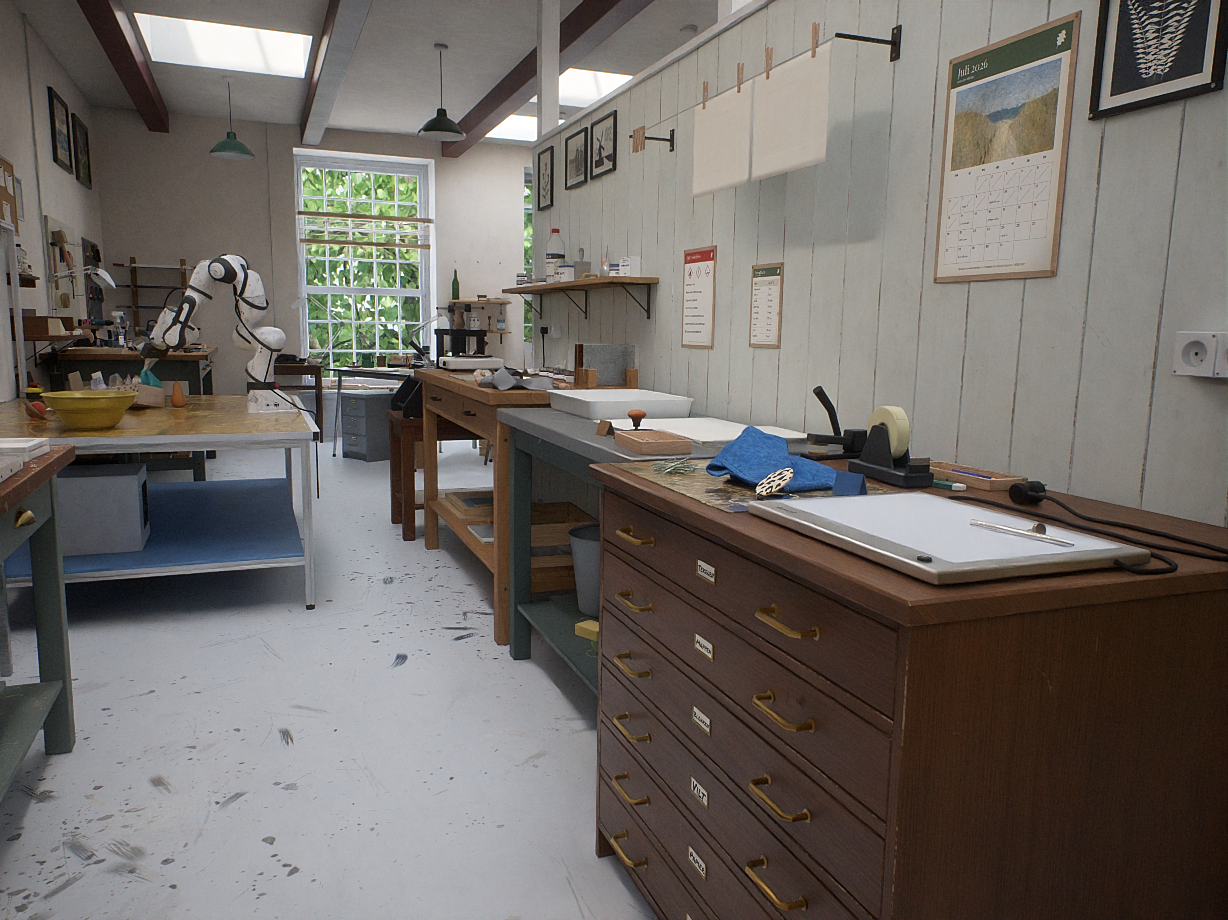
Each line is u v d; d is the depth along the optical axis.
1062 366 1.654
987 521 1.268
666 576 1.587
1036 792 1.095
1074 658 1.086
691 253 3.016
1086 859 1.143
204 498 4.678
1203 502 1.420
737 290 2.747
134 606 3.658
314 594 3.643
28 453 2.107
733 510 1.415
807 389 2.418
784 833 1.253
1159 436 1.483
